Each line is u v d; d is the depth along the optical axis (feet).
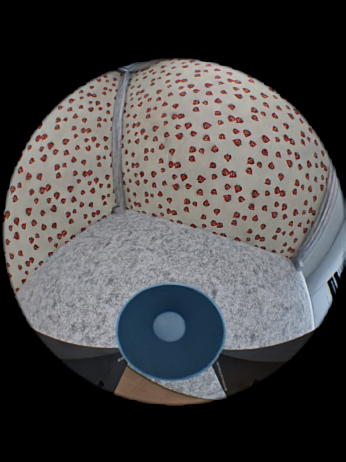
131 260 0.977
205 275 0.895
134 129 1.028
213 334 0.206
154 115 0.836
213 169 1.019
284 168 0.607
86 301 0.547
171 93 0.568
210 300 0.239
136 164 1.350
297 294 0.533
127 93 0.604
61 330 0.243
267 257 1.069
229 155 0.857
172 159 1.135
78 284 0.640
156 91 0.569
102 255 0.974
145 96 0.643
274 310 0.508
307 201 0.574
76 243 1.050
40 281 0.447
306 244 0.704
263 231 1.089
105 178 1.375
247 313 0.562
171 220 1.632
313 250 2.085
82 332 0.333
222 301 0.682
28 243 0.415
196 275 0.894
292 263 0.929
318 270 1.826
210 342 0.191
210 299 0.240
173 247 1.177
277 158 0.599
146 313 0.361
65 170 0.715
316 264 2.080
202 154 0.972
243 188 0.978
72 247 0.980
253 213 1.057
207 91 0.443
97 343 0.316
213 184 1.112
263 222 1.040
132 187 1.606
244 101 0.371
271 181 0.771
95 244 1.091
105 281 0.744
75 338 0.264
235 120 0.588
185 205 1.406
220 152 0.880
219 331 0.188
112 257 0.974
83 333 0.330
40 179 0.428
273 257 1.063
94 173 1.153
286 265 0.918
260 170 0.780
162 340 0.358
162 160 1.187
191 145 0.957
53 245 0.805
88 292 0.616
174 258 1.047
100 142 0.974
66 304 0.446
